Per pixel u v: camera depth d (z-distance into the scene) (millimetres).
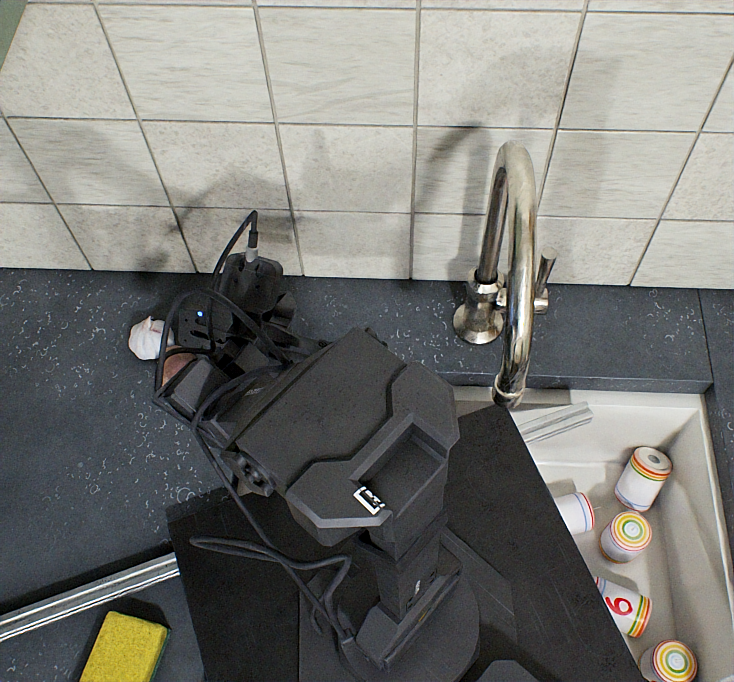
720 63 687
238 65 715
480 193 852
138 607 816
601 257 941
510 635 762
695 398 956
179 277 1012
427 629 697
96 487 879
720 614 864
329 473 385
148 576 811
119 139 806
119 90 748
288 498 382
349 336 428
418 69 710
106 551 845
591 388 956
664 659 923
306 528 405
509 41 678
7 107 774
